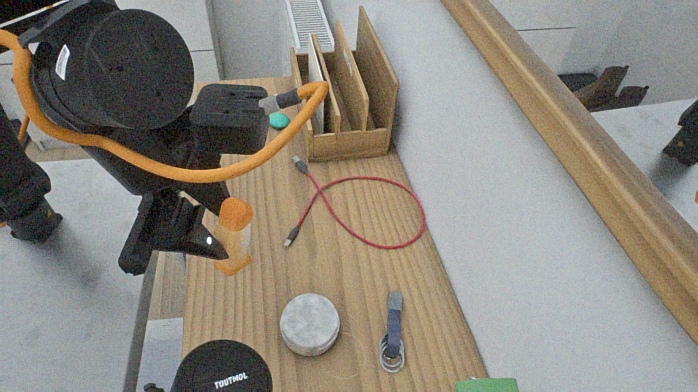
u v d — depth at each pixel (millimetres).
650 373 297
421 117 662
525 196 418
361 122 714
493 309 506
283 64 1652
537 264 411
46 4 260
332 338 530
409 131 722
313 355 531
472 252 543
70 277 647
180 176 250
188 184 349
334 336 533
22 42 220
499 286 487
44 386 545
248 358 298
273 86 901
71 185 766
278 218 673
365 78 839
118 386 548
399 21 714
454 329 564
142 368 1072
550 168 377
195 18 1588
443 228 625
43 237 682
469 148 519
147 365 1077
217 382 278
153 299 1465
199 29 1621
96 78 215
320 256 630
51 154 1900
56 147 1918
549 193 382
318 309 546
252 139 290
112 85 222
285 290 592
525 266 431
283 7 1356
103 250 680
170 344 1114
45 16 236
